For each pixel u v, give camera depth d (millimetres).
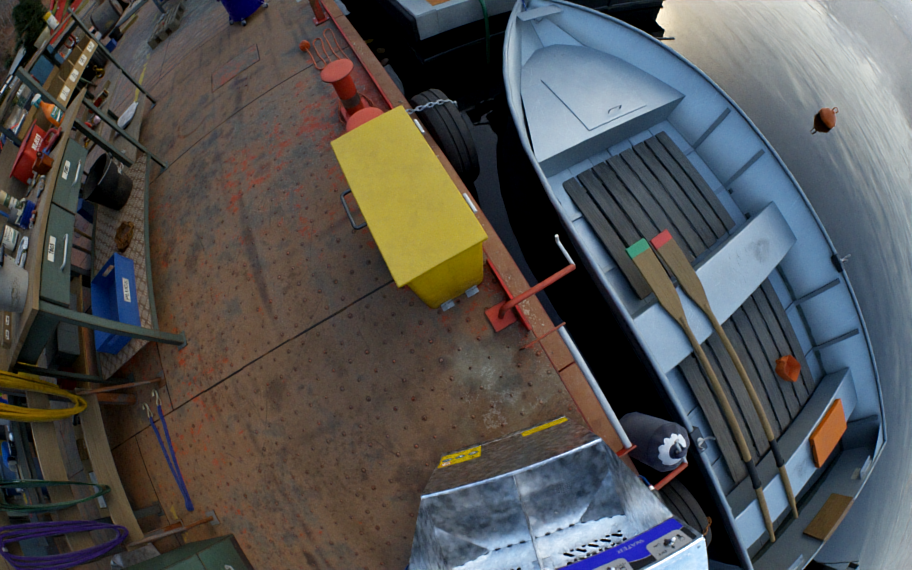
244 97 1663
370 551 979
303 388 1173
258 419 1143
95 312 990
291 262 1320
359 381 1171
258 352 1222
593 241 1849
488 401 1127
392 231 826
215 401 1169
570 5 1742
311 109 1559
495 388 1139
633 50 1813
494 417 1110
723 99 1591
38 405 492
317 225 1358
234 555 886
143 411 1158
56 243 600
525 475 686
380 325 1225
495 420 1107
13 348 393
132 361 1237
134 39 2624
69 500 418
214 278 1329
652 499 443
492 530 659
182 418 1147
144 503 1000
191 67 1907
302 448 1106
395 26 2309
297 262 1318
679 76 1734
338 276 1289
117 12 3295
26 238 499
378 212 843
